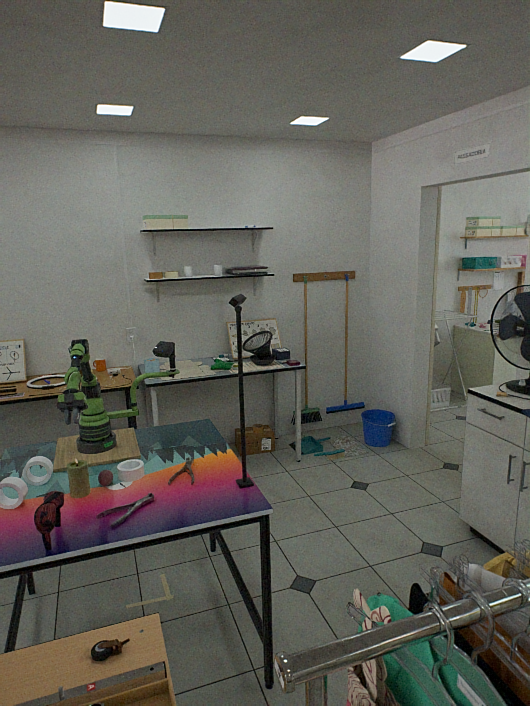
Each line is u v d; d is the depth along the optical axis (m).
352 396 4.632
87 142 3.458
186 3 1.660
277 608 2.368
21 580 2.304
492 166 2.985
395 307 4.091
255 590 2.493
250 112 3.098
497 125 2.919
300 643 2.159
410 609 0.747
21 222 3.432
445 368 5.563
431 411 4.929
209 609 2.375
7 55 2.068
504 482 2.554
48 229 3.497
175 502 1.823
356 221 4.279
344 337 4.475
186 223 3.615
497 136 2.927
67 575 2.646
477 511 2.766
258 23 1.829
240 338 1.808
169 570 2.663
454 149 3.272
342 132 3.760
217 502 1.815
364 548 2.806
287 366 3.715
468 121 3.117
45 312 3.601
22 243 3.461
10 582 2.603
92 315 3.714
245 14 1.753
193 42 1.987
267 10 1.727
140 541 1.619
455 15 1.807
